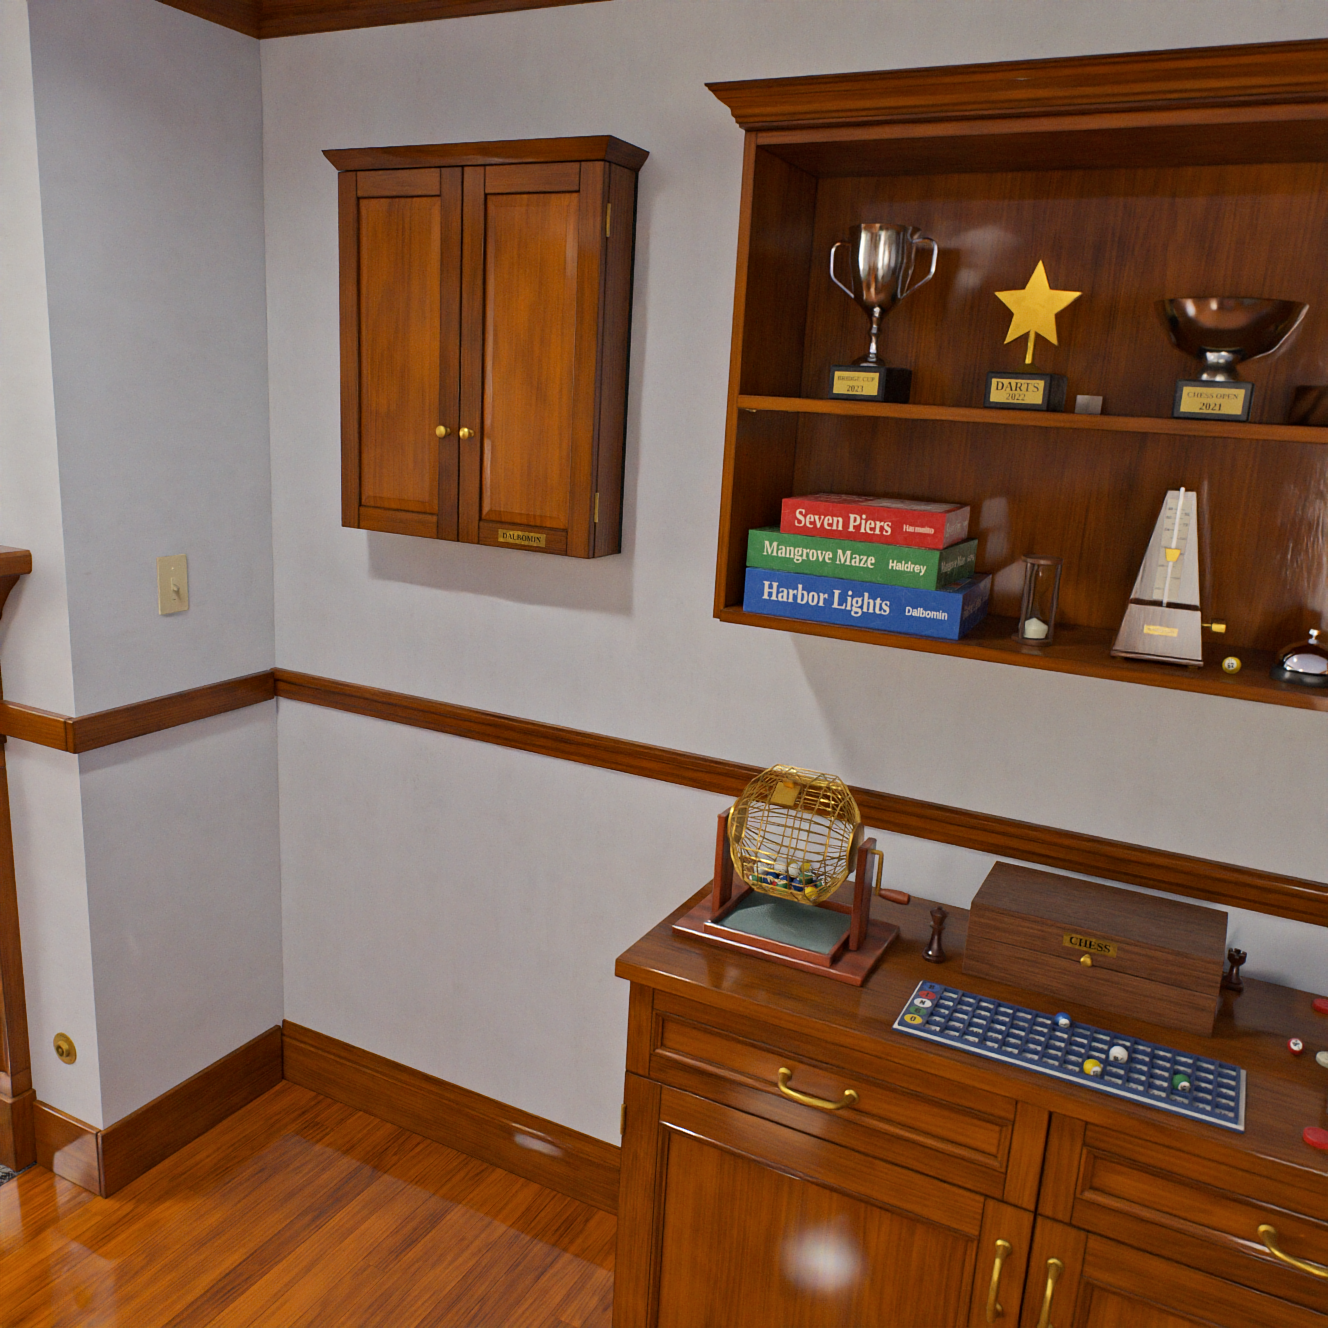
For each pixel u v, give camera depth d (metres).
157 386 2.196
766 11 1.824
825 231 1.836
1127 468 1.698
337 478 2.401
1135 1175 1.420
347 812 2.565
